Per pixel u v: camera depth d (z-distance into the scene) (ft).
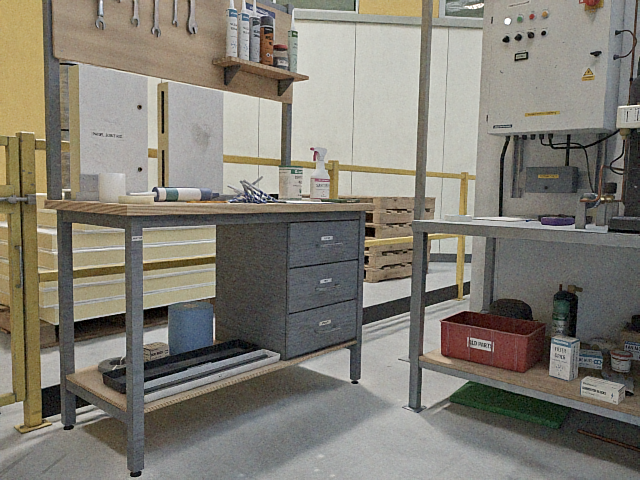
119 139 6.371
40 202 10.937
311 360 9.488
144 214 5.261
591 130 7.594
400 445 6.375
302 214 7.146
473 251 9.473
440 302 14.425
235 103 22.013
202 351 7.279
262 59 8.192
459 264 15.100
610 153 7.969
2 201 6.096
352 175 22.687
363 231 8.183
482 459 6.083
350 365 8.388
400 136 22.703
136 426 5.487
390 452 6.198
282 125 9.173
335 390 8.086
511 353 6.776
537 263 8.759
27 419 6.549
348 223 7.919
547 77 7.677
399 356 9.834
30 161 6.321
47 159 6.306
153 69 7.092
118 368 6.552
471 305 9.554
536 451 6.302
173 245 11.439
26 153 6.281
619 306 8.000
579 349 7.203
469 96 22.792
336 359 9.576
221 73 7.929
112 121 6.290
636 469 5.936
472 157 23.049
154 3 7.002
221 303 8.019
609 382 5.998
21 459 5.853
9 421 6.782
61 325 6.453
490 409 7.406
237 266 7.730
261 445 6.297
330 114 22.374
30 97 18.125
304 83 22.167
